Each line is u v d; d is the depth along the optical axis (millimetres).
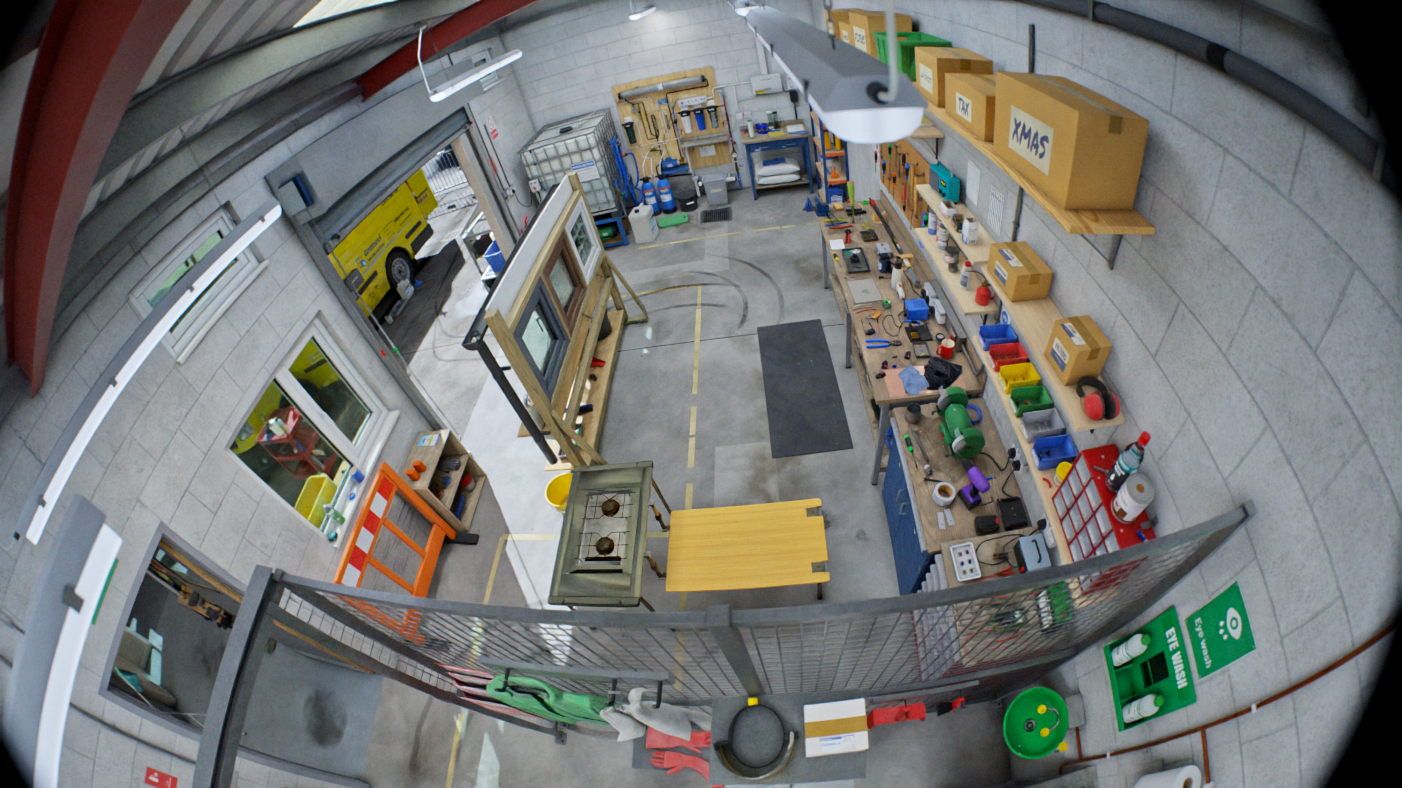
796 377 4057
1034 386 1745
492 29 4981
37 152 237
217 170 1793
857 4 3106
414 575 3395
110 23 173
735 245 5705
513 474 4021
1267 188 440
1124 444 1196
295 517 2394
